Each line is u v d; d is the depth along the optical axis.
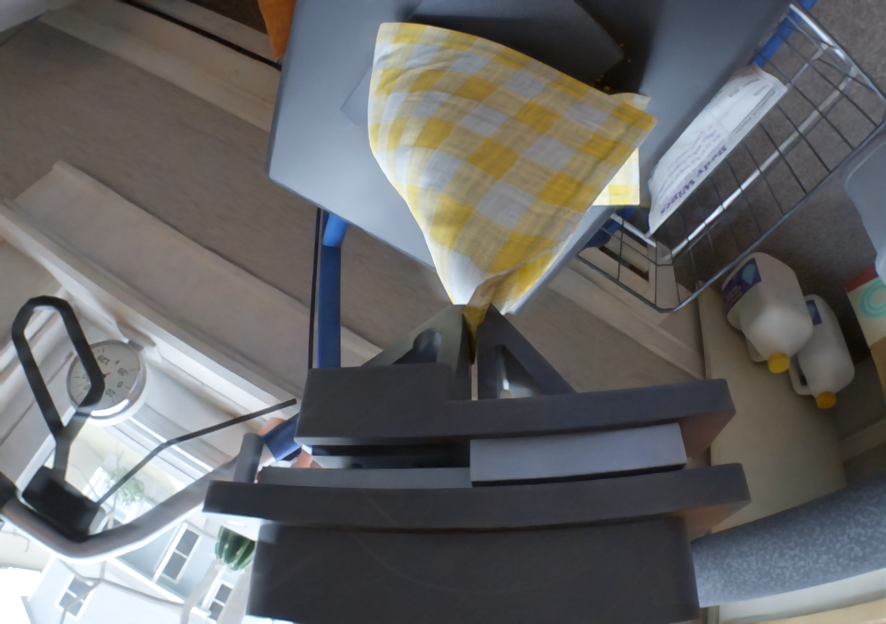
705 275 0.948
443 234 0.156
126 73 0.695
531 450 0.080
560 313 0.785
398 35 0.229
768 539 0.156
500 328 0.127
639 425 0.078
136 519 0.245
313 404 0.090
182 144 0.657
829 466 0.801
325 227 0.489
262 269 0.595
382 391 0.090
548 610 0.063
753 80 0.355
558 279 0.814
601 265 0.811
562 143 0.169
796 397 0.884
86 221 0.497
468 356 0.130
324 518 0.075
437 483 0.084
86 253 0.471
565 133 0.173
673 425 0.078
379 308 0.638
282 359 0.519
